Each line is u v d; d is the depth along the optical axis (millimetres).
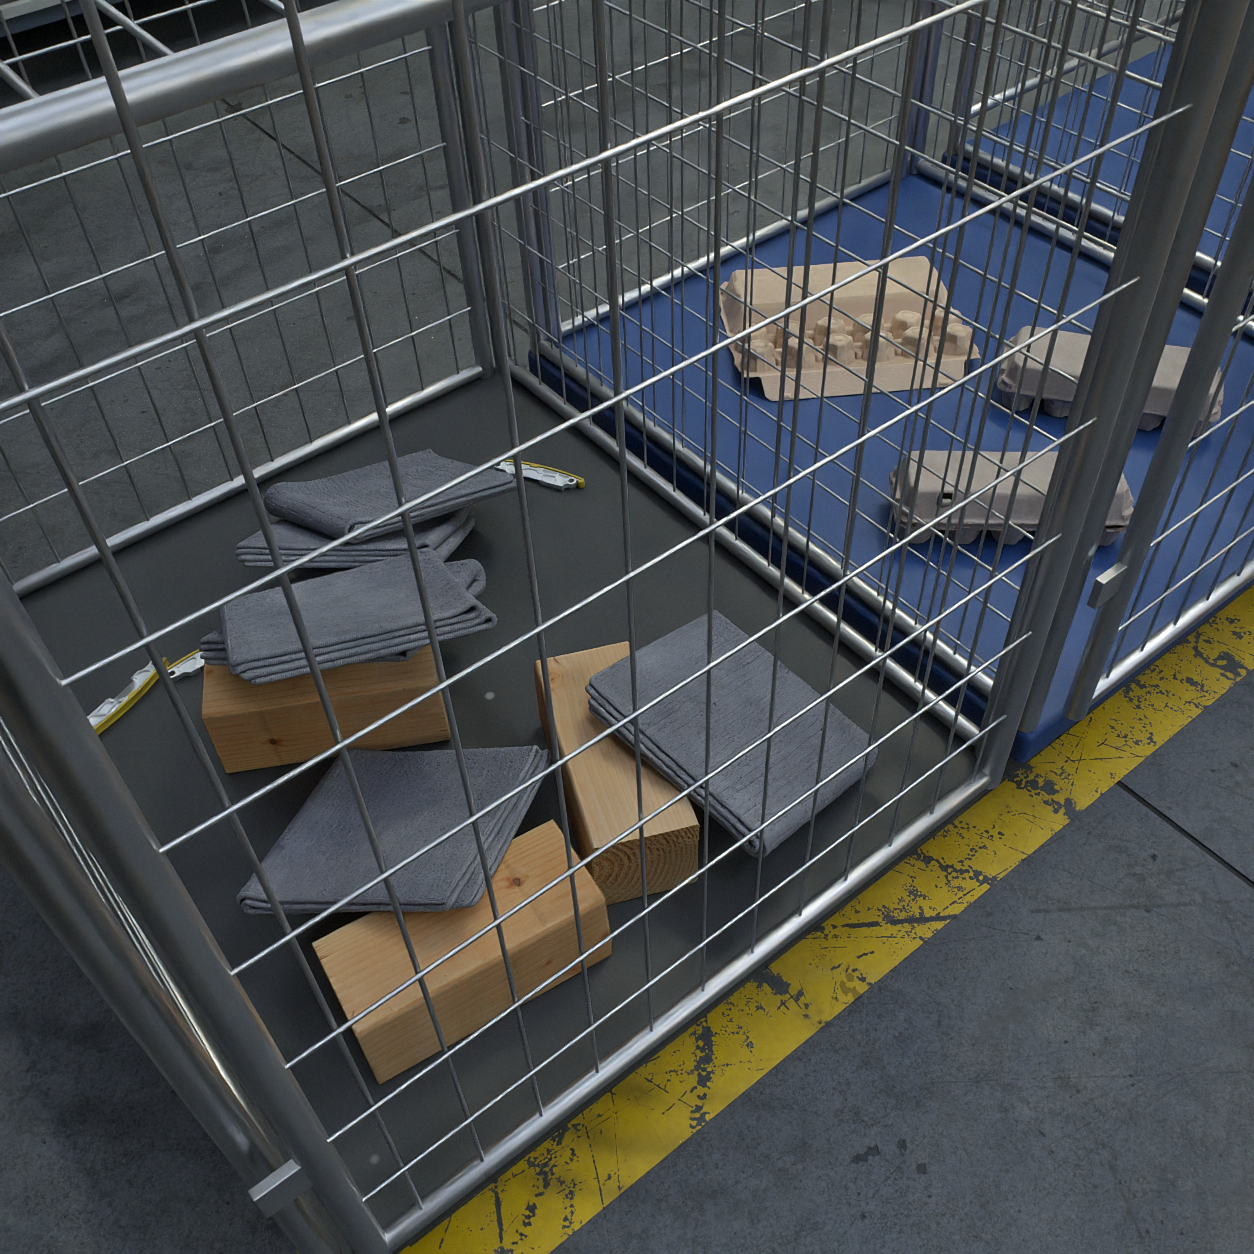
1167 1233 1014
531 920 934
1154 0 2611
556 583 1292
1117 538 1305
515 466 480
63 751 408
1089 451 801
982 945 1190
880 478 1382
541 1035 966
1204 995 1148
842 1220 1030
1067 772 1319
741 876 1053
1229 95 705
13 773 446
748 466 1404
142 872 465
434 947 923
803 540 1294
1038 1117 1080
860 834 1076
